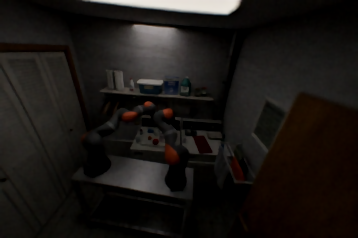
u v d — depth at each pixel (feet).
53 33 5.468
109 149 6.987
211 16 3.873
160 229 5.996
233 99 6.564
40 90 5.179
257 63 4.795
